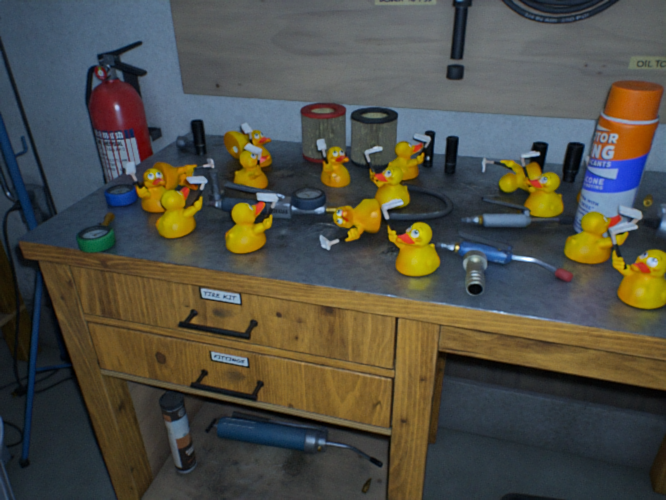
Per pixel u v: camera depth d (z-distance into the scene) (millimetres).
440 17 1149
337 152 1105
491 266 856
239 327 937
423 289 804
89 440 1703
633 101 808
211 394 1049
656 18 1048
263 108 1383
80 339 1073
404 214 988
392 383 909
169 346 1011
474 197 1076
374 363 892
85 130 1570
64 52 1463
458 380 1624
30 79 1536
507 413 1622
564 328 741
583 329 734
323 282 823
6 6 1443
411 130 1305
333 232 959
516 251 895
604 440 1572
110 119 1355
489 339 814
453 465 1604
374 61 1231
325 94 1300
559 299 778
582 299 777
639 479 1559
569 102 1162
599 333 730
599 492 1525
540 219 959
